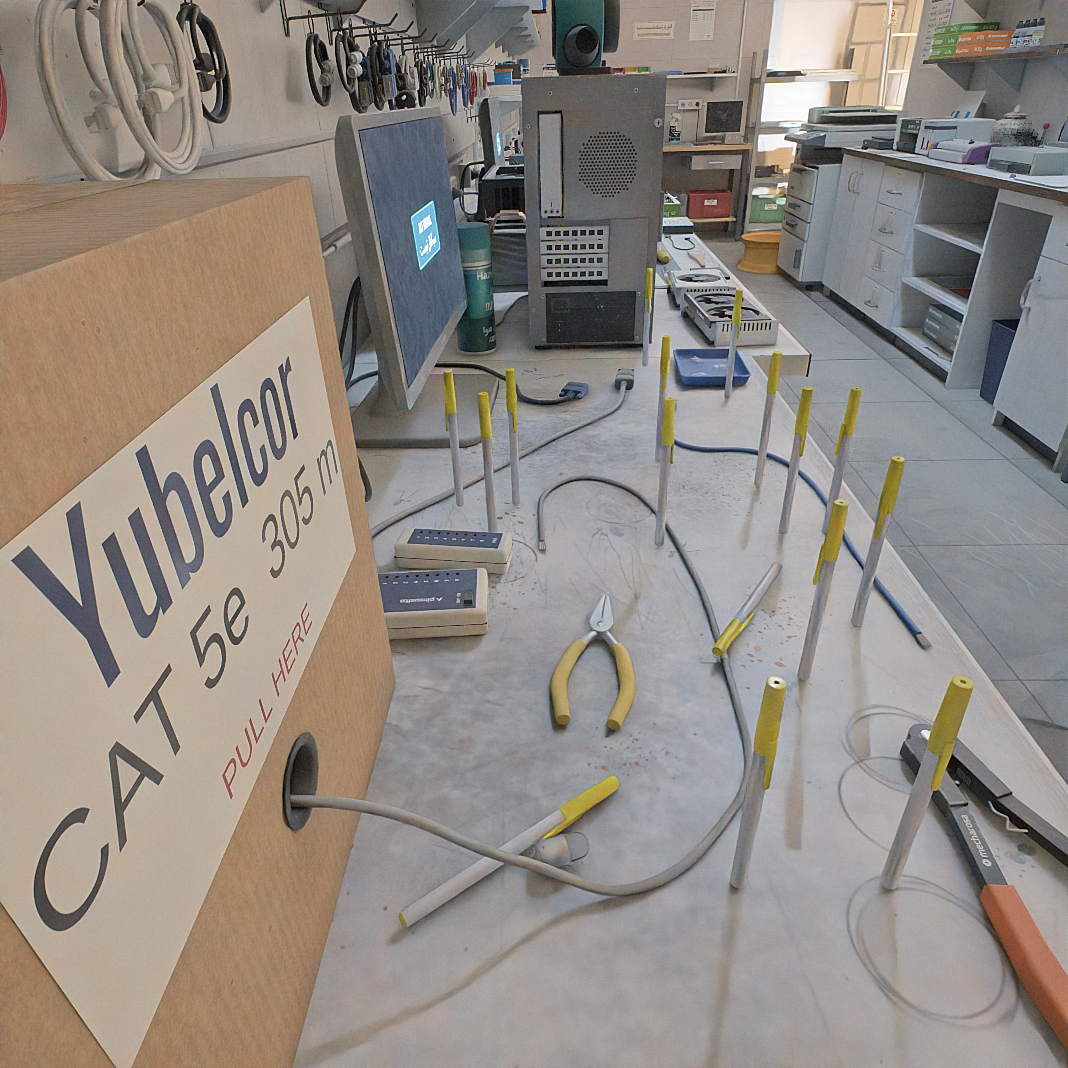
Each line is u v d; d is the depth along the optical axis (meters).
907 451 2.831
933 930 0.368
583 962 0.359
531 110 1.019
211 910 0.251
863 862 0.401
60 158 0.479
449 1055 0.326
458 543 0.648
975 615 1.958
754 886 0.391
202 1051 0.244
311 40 0.869
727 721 0.493
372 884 0.398
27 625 0.166
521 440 0.899
